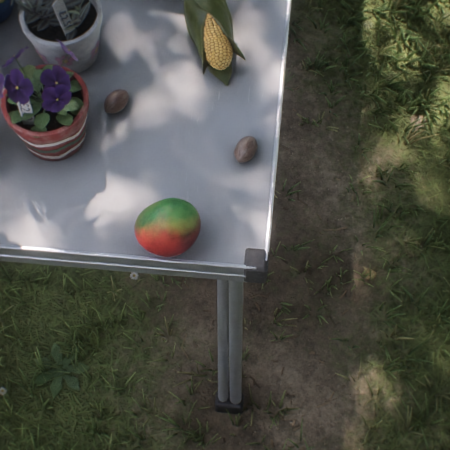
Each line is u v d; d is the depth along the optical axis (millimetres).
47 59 1346
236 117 1342
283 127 2168
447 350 1918
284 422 1854
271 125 1335
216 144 1321
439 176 2104
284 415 1860
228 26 1354
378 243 2030
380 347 1922
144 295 1981
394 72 2234
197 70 1380
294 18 2312
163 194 1286
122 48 1400
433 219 2055
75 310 1967
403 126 2165
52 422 1859
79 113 1244
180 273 1267
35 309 1969
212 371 1903
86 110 1252
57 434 1848
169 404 1873
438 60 2249
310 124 2170
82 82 1266
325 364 1907
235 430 1848
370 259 2013
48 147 1266
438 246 2025
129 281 1996
